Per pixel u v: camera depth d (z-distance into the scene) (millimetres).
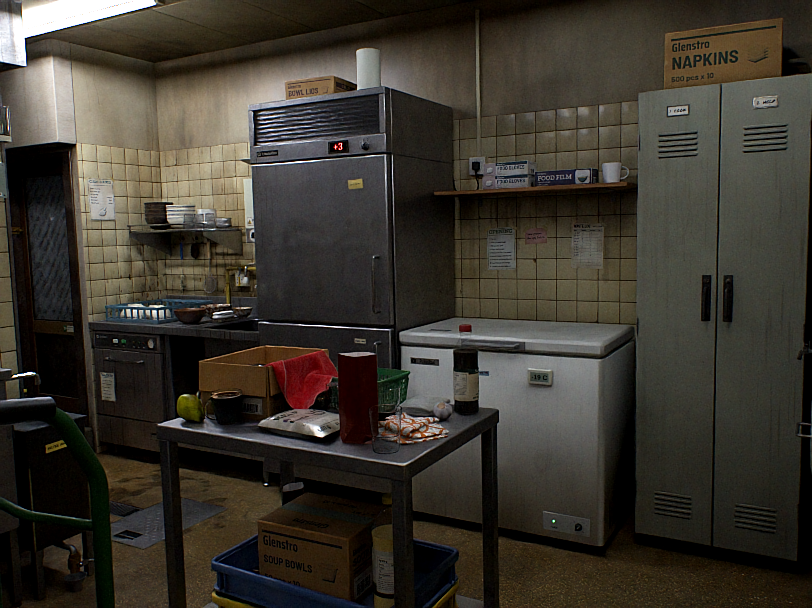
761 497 2630
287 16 3688
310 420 1801
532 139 3424
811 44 2831
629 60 3173
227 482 3754
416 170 3293
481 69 3516
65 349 4595
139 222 4536
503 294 3574
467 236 3640
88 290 4230
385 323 3141
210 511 3363
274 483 3722
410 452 1645
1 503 1137
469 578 2658
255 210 3440
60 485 2622
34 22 3430
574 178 3125
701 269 2655
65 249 4502
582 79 3281
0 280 2858
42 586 2574
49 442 2579
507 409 2928
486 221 3581
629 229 3243
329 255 3252
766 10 2895
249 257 4365
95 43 4113
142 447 4091
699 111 2605
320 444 1723
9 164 4525
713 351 2662
